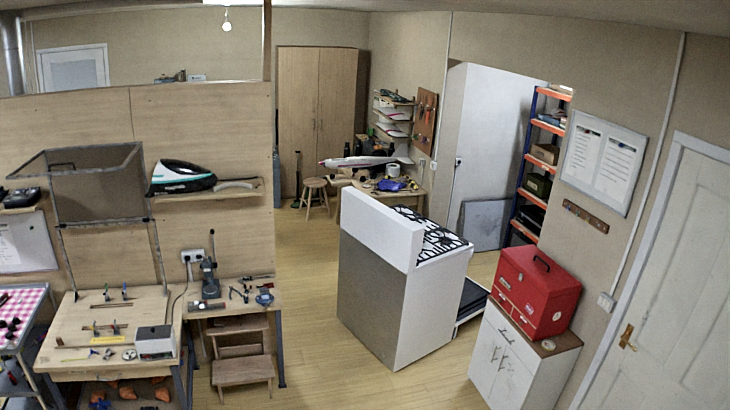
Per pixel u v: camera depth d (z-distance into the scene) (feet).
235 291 8.306
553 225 7.928
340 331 10.945
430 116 12.588
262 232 8.531
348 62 16.782
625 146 6.015
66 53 14.362
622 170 6.118
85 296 7.549
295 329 10.905
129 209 7.177
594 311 6.904
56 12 6.901
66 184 6.950
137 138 7.052
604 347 6.598
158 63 15.718
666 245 5.423
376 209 8.875
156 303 7.629
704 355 4.733
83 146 6.500
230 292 8.223
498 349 8.150
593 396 6.845
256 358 8.767
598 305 6.811
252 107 7.451
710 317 4.665
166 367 6.572
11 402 6.923
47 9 6.799
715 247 4.630
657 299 5.615
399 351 9.367
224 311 7.720
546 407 7.743
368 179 13.978
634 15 4.344
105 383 7.668
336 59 16.594
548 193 13.029
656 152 5.468
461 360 10.099
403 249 8.378
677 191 5.195
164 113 7.026
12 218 6.798
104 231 7.532
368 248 9.420
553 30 7.367
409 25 13.678
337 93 17.195
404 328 9.116
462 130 13.428
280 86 16.411
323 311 11.675
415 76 13.603
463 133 13.484
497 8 7.579
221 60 16.431
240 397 8.669
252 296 8.199
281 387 9.014
